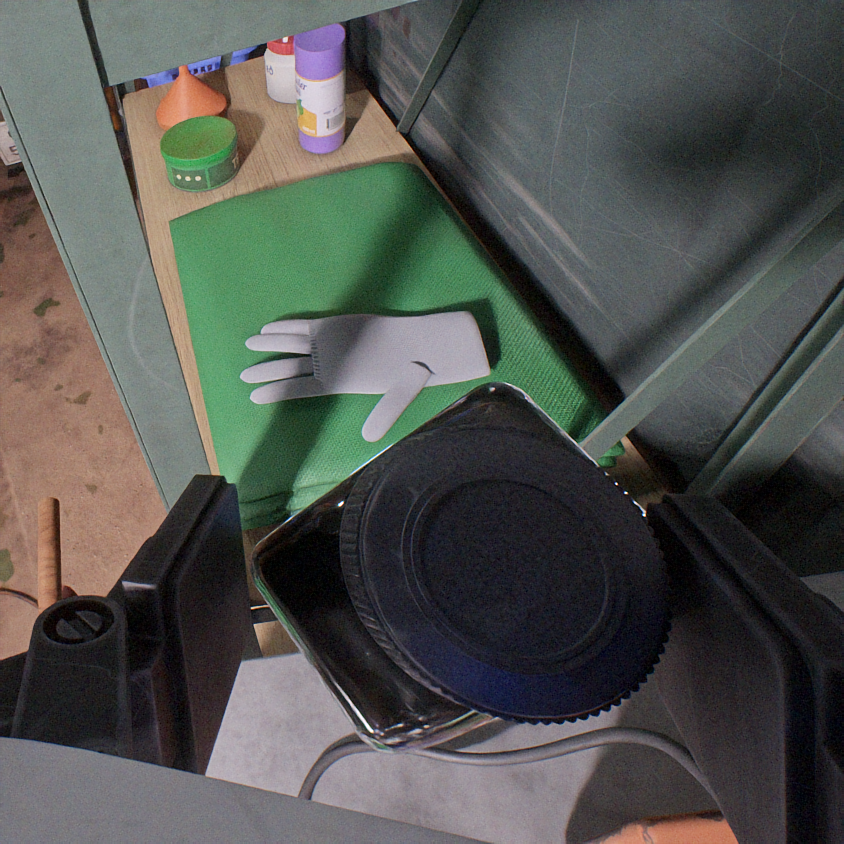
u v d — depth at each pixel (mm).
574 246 633
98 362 1708
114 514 1407
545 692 78
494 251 797
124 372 322
